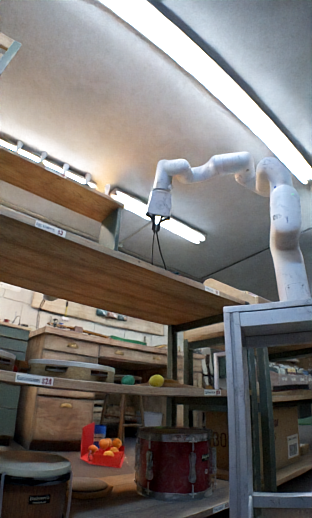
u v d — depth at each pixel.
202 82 1.594
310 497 0.671
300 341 0.884
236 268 4.020
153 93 1.726
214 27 1.333
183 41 1.347
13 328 2.080
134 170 2.375
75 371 0.670
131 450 2.118
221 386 4.046
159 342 3.580
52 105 1.804
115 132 2.020
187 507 0.738
